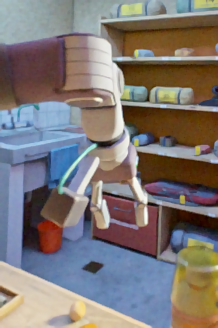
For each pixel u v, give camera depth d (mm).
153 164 2494
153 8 2123
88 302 527
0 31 2179
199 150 1998
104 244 2273
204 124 2298
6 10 2216
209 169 2281
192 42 2339
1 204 1768
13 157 1723
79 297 538
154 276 1911
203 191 2091
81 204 225
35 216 2484
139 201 333
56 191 220
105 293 1735
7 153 1744
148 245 2105
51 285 567
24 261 2014
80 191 236
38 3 2487
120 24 2344
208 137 2284
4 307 488
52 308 509
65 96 193
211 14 1923
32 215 2500
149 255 2149
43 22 2546
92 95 196
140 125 2548
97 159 263
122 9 2257
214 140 2264
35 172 1926
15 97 181
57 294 544
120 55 2585
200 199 2013
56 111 2729
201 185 2211
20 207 1816
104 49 206
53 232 2112
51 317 490
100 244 2271
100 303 1653
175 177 2406
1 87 175
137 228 2144
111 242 2307
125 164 289
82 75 190
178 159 2394
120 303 1660
